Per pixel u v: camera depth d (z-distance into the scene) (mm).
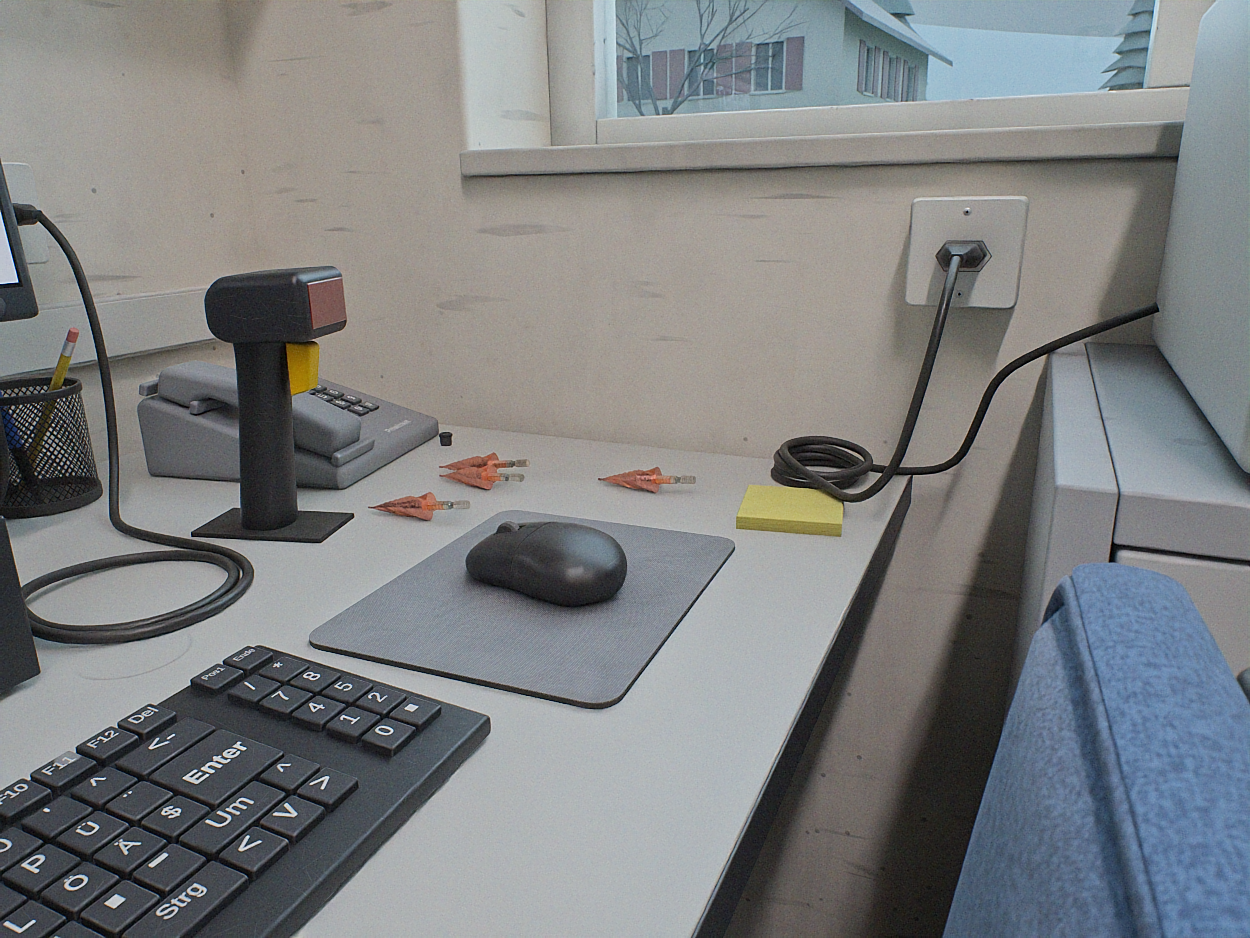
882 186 739
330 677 420
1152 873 114
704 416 863
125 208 883
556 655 472
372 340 1007
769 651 480
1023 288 717
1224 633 358
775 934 1001
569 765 387
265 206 1018
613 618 512
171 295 918
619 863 330
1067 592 200
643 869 327
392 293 978
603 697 432
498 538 554
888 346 773
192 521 690
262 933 286
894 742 875
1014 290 679
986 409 710
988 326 735
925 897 908
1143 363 616
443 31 866
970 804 859
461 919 306
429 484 769
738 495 728
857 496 658
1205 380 437
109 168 864
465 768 386
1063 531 373
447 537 649
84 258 851
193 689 413
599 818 354
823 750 910
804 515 652
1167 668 157
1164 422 462
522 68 964
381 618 517
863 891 937
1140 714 144
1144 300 684
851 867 935
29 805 332
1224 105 473
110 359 868
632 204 834
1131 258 680
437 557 603
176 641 502
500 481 774
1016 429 748
